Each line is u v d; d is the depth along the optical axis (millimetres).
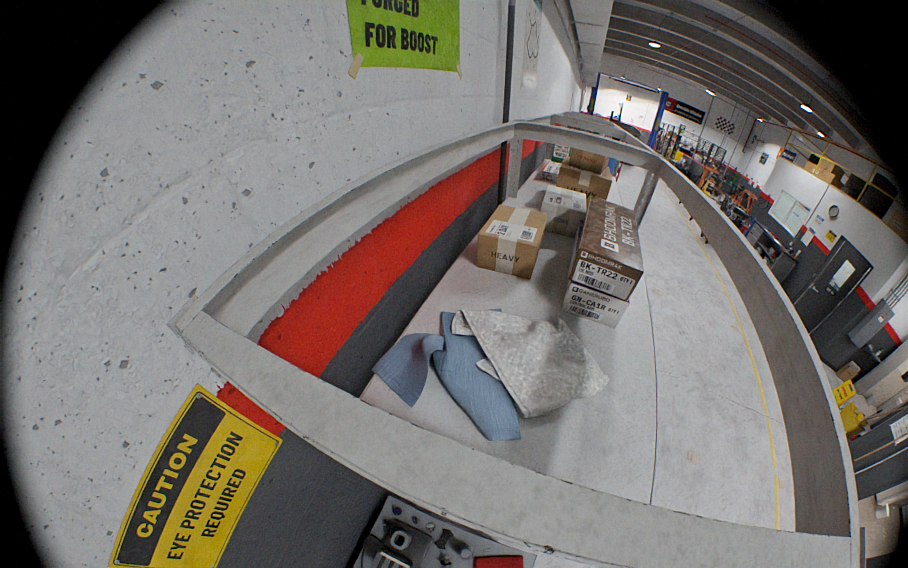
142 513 140
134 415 142
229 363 118
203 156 137
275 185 238
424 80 365
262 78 137
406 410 477
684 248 3828
